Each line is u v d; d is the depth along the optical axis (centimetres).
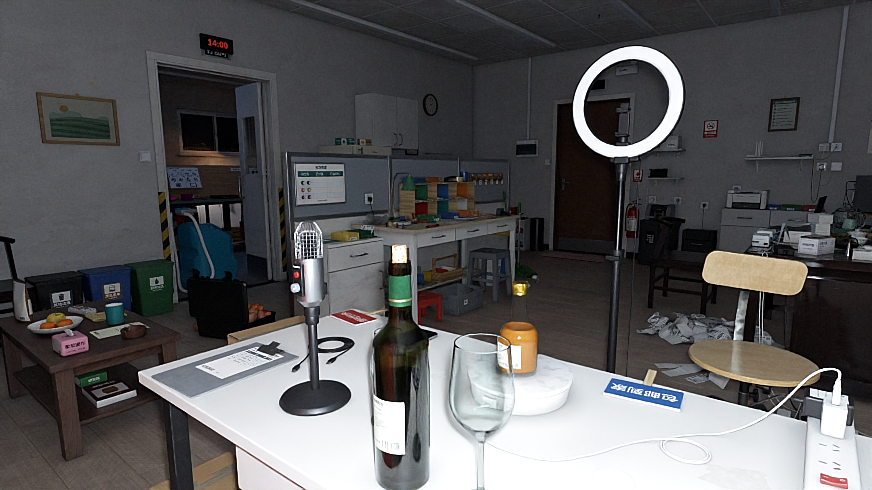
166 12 409.3
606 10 500.3
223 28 448.4
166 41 411.4
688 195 596.9
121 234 398.1
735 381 269.8
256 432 77.7
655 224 591.0
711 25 553.4
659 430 77.8
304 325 131.8
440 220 400.5
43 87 350.1
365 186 384.5
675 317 388.0
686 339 331.0
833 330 247.8
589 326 366.4
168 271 403.7
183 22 420.6
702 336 320.1
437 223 381.0
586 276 540.4
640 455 71.0
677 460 69.7
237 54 461.2
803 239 254.1
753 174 552.8
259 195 519.2
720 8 495.5
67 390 195.0
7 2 330.8
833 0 473.5
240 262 632.8
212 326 341.0
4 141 336.1
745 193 523.5
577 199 694.5
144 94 401.9
